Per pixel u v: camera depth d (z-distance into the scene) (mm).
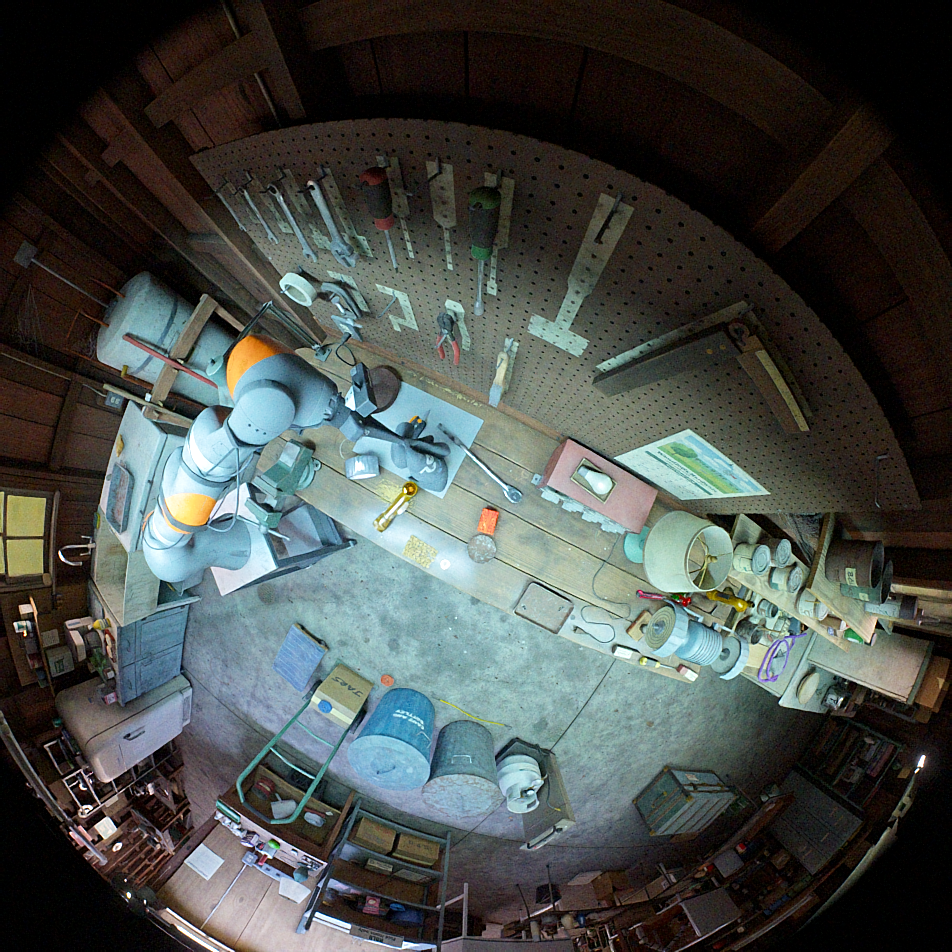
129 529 1023
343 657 1895
